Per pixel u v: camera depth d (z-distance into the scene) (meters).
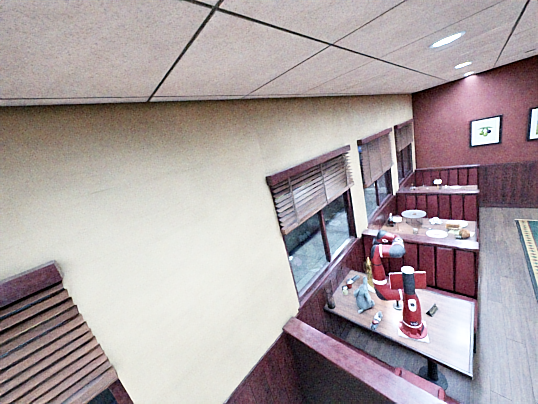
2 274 0.702
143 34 0.522
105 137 0.891
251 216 1.472
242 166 1.409
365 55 1.164
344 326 2.536
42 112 0.761
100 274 0.886
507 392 1.747
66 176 0.808
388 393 1.137
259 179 1.520
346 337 2.555
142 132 0.988
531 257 3.001
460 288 2.222
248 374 1.463
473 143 4.387
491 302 2.521
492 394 1.759
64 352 0.777
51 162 0.779
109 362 0.879
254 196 1.489
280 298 1.705
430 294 2.009
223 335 1.324
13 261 0.719
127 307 0.956
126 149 0.944
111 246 0.911
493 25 1.210
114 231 0.918
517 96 3.786
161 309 1.060
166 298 1.076
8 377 0.681
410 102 4.759
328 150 2.208
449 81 4.300
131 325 0.969
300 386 1.912
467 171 4.485
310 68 1.123
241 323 1.425
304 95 1.810
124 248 0.945
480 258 3.230
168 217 1.077
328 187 2.116
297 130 1.827
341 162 2.359
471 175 4.447
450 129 4.570
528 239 3.352
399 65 1.646
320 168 2.061
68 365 0.804
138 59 0.625
